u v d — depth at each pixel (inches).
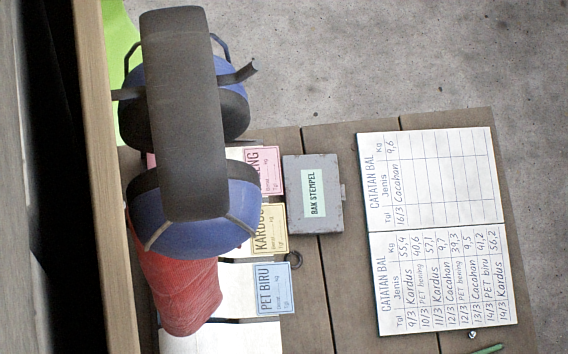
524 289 53.19
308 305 52.89
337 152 54.99
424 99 91.29
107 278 14.22
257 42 92.46
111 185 14.55
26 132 15.44
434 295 52.79
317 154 54.35
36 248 15.85
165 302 31.06
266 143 55.07
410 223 53.75
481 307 52.65
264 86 91.39
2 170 11.60
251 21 92.97
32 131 16.59
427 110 91.03
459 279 53.02
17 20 15.93
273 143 55.07
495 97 91.45
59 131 24.59
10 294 10.89
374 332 52.56
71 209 26.13
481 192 54.23
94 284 36.51
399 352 52.31
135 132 22.89
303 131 55.27
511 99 91.43
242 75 18.18
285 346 52.35
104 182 14.56
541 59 92.50
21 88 15.39
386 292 52.81
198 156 18.26
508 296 52.81
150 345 52.29
